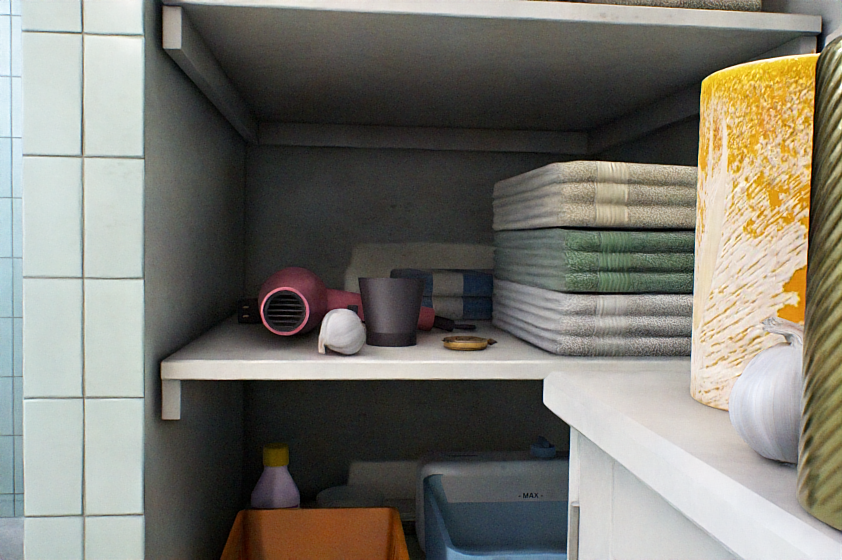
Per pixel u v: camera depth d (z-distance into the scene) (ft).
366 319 2.914
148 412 2.407
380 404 4.949
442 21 2.552
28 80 2.263
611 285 2.688
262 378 2.479
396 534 3.282
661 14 2.556
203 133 3.305
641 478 1.036
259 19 2.564
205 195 3.373
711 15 2.574
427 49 2.918
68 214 2.292
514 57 3.018
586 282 2.672
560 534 3.907
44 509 2.324
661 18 2.557
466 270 4.398
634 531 1.178
